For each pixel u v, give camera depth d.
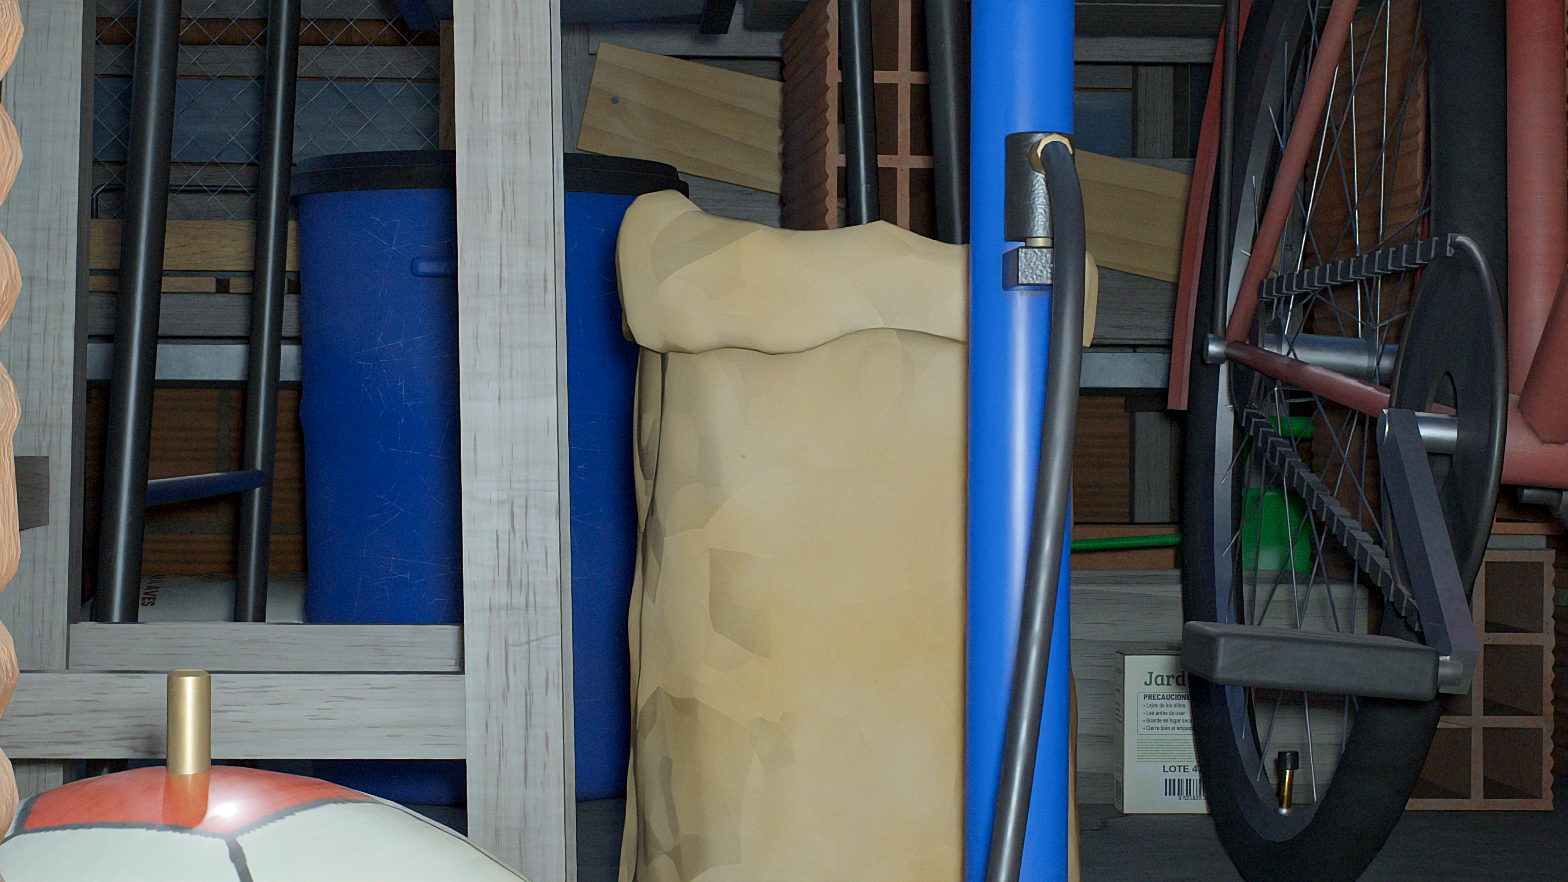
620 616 2.324
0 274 0.299
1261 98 2.068
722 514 1.136
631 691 1.269
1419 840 2.141
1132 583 2.335
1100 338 3.321
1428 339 1.435
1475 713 2.301
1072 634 2.325
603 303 2.302
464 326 1.072
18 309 1.321
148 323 1.529
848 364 1.130
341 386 2.306
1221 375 2.135
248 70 4.037
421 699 1.076
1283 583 2.570
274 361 2.094
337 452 2.313
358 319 2.292
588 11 1.916
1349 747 1.630
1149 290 3.323
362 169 2.272
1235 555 2.020
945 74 1.555
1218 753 1.999
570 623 1.339
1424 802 2.300
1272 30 2.036
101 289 3.279
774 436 1.127
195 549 4.072
